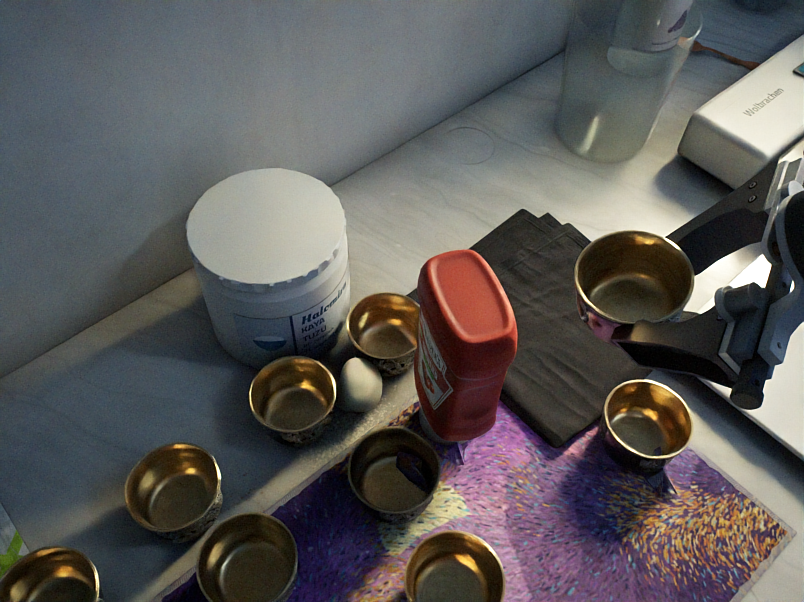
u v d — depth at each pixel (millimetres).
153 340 640
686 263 426
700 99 850
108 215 587
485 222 730
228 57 570
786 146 720
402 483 562
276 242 550
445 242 713
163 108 559
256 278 530
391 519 528
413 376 624
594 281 465
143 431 589
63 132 515
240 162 649
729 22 943
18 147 499
